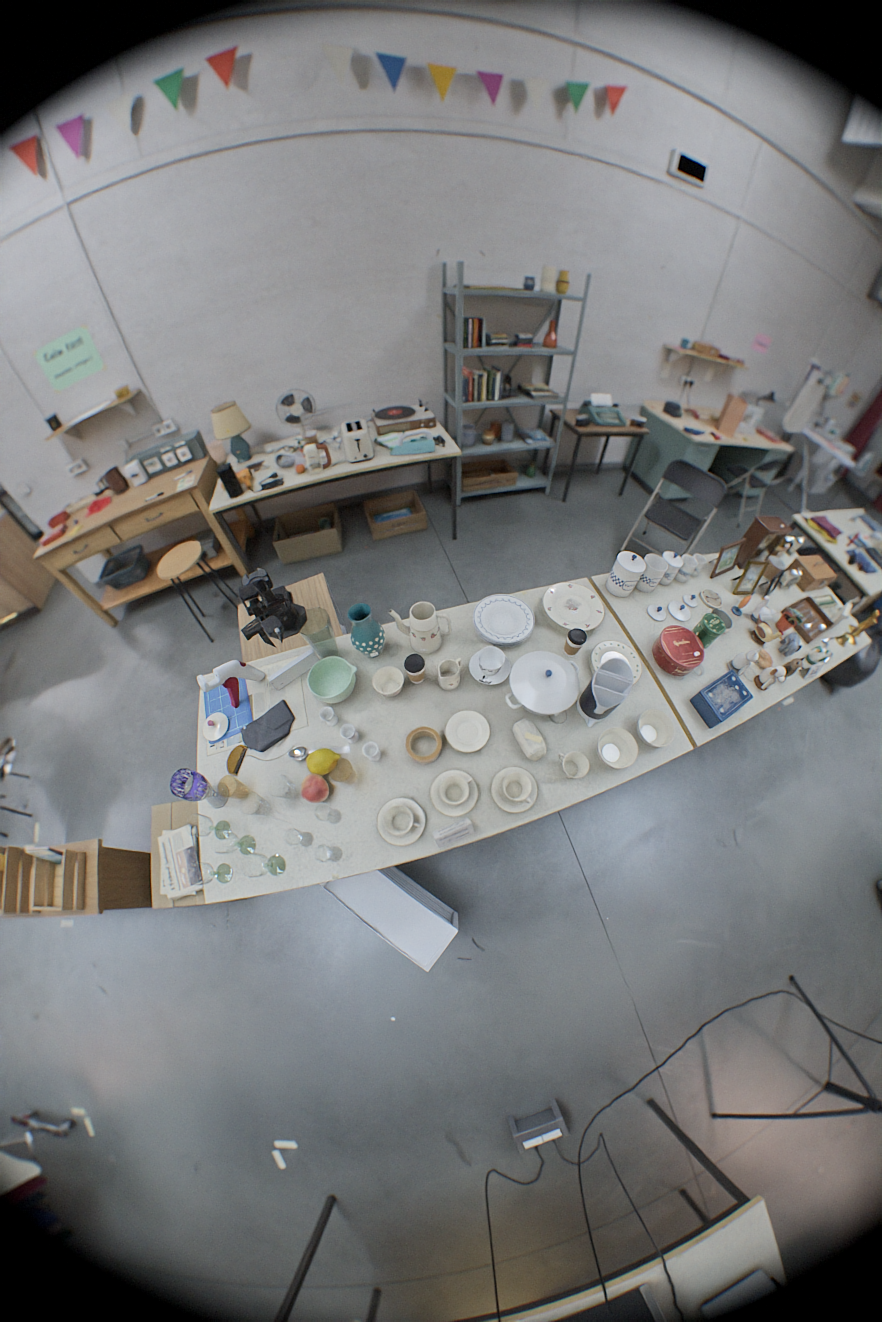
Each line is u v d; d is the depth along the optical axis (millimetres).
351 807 930
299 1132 789
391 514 2763
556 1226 533
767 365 2393
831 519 1897
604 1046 1027
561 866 1472
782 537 1318
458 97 633
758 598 1376
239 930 1273
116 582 2189
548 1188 658
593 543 2624
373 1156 755
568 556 2532
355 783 966
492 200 1176
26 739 1674
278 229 1068
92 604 1970
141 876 1280
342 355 1837
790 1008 976
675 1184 584
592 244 1459
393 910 1074
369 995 1169
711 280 1669
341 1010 1125
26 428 1229
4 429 1138
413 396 2241
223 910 1313
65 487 1678
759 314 1906
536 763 1000
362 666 1168
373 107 627
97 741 1715
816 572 1355
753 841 1463
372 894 1101
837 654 1216
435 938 1027
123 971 1070
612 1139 772
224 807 909
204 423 1859
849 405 2874
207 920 1278
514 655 1193
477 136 835
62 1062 710
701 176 950
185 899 1139
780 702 1893
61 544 1511
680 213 1228
